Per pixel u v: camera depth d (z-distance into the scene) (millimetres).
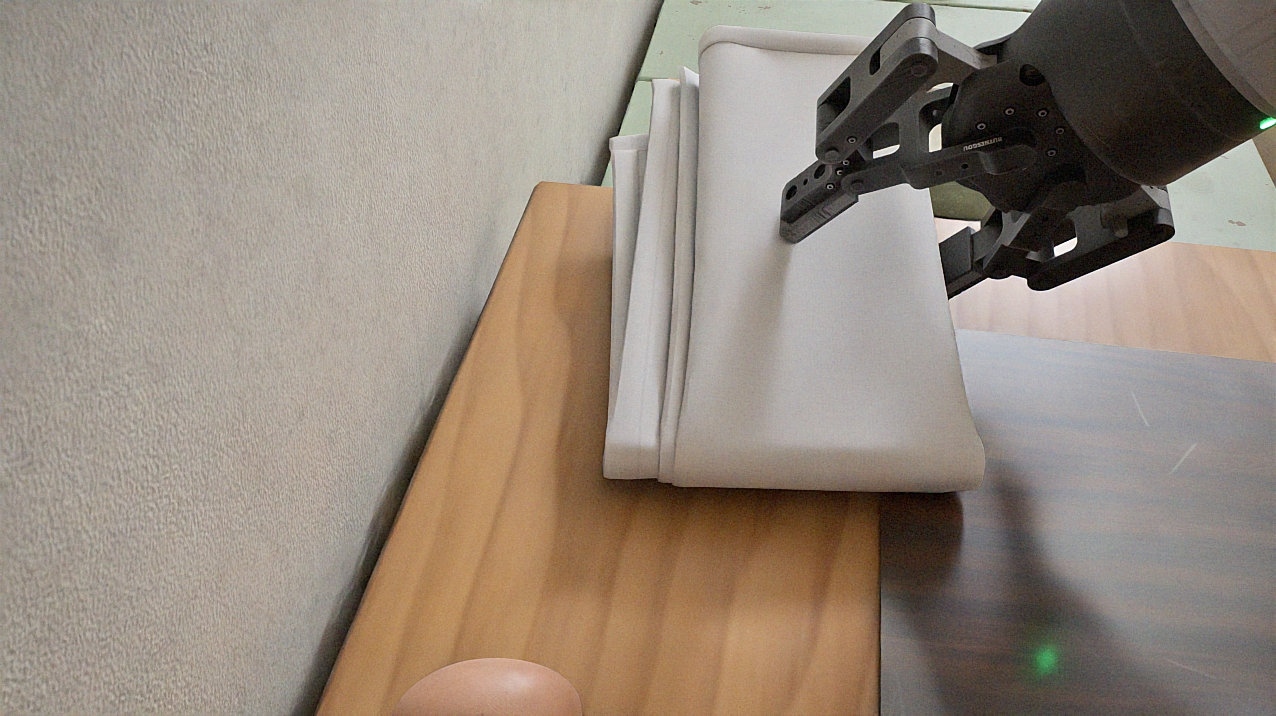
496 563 390
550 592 380
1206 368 462
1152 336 482
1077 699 346
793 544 396
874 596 379
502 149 583
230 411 317
